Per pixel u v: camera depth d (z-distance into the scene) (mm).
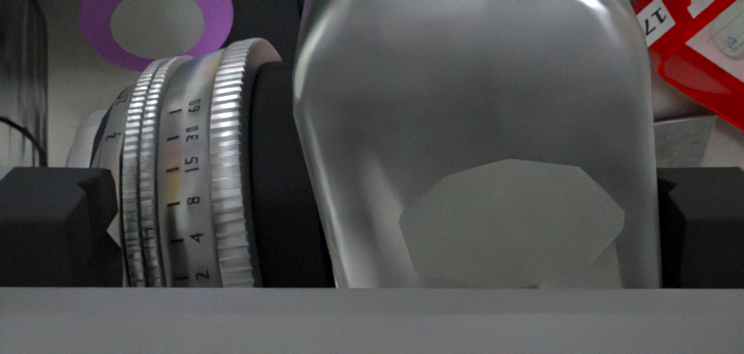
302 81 77
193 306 58
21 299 59
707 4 501
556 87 77
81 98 524
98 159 123
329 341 54
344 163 80
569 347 53
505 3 73
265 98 124
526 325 55
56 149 546
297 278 116
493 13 74
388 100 77
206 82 124
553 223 83
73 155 129
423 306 58
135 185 116
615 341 54
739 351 53
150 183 116
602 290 61
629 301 59
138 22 396
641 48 77
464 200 82
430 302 59
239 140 116
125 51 405
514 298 60
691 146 640
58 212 95
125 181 117
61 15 484
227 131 117
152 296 60
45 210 96
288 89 125
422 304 58
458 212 83
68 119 532
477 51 75
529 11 74
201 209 114
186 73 128
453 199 82
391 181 81
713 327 55
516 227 83
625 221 83
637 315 56
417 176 81
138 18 394
